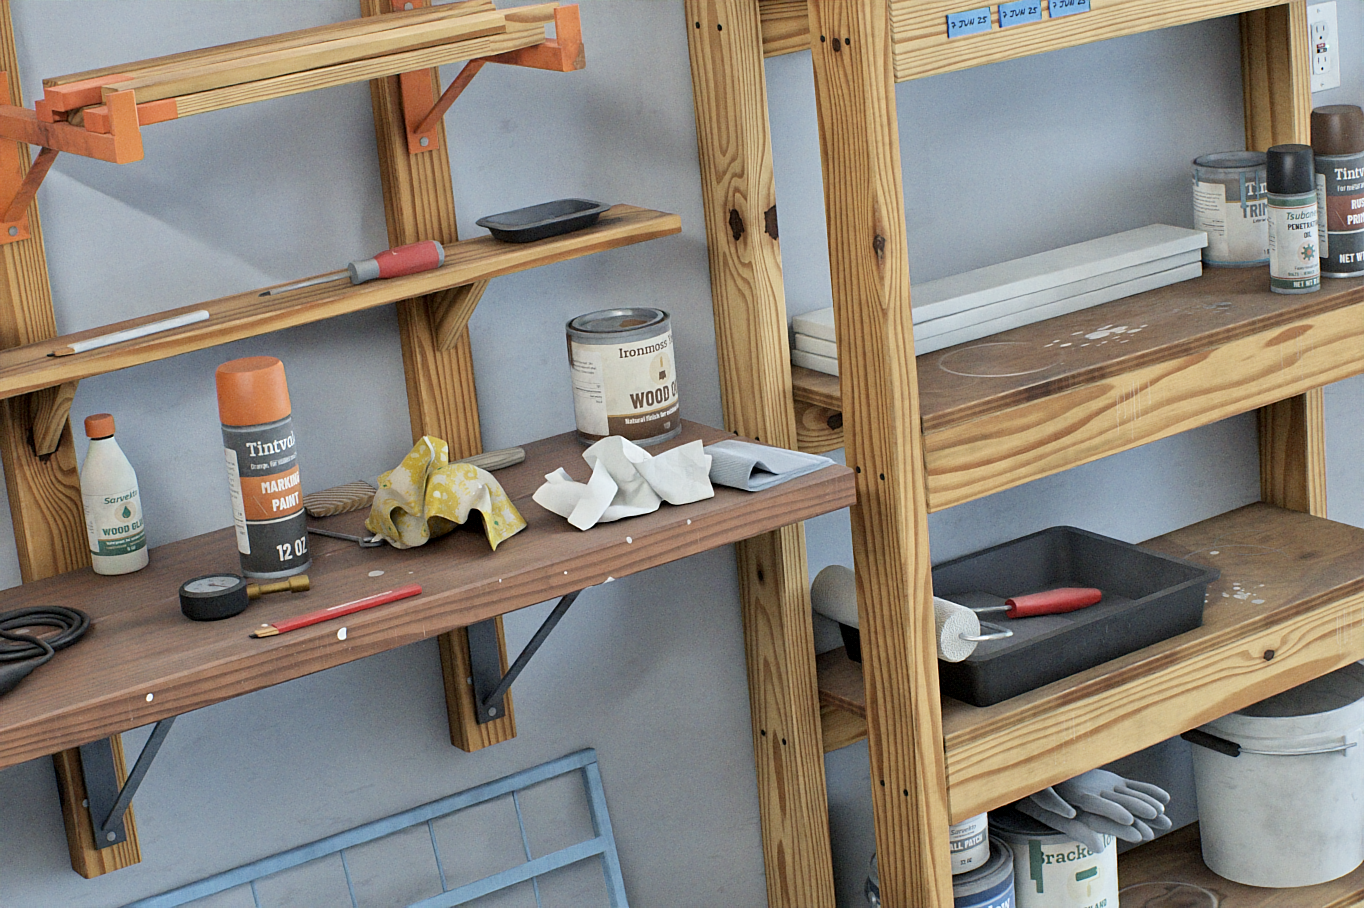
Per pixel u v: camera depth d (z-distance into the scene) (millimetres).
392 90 2934
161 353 2719
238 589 2643
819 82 2994
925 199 3407
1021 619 3385
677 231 3030
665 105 3174
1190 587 3349
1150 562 3467
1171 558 3445
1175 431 3276
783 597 3281
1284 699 3806
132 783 2806
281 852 3068
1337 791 3614
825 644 3446
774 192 3166
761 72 3126
